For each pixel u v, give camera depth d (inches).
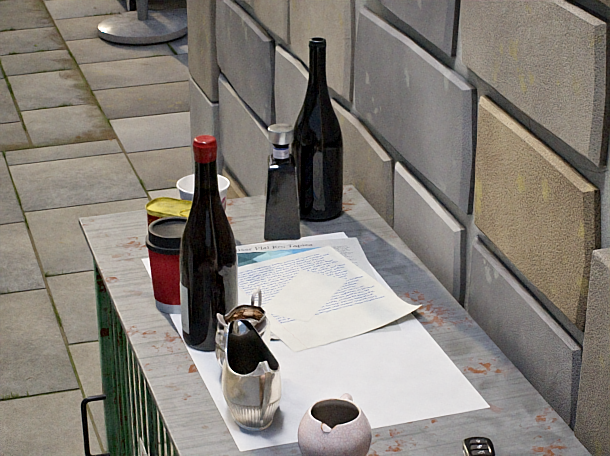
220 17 131.69
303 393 74.16
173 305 81.93
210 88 137.80
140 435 87.39
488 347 78.60
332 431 65.06
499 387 74.67
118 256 89.21
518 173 74.00
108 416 99.01
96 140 196.79
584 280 68.43
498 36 74.20
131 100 211.72
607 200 66.46
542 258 72.50
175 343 79.03
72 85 218.30
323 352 78.12
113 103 210.54
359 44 95.82
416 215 89.39
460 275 84.38
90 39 240.58
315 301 83.47
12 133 199.26
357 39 96.10
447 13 80.74
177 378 75.55
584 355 68.26
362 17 94.68
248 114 126.96
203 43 138.28
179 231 80.95
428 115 85.31
